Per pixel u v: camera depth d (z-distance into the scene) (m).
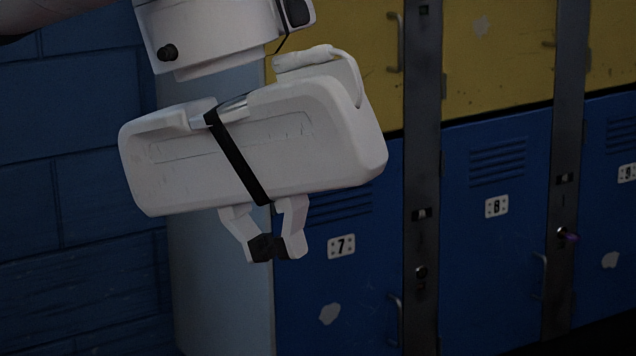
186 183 0.732
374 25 1.870
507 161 2.132
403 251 2.059
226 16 0.661
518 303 2.266
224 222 0.735
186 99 2.056
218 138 0.690
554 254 2.286
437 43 1.958
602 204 2.319
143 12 0.674
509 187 2.156
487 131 2.081
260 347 1.987
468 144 2.065
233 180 0.709
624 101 2.264
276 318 1.938
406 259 2.066
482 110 2.059
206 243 2.112
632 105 2.281
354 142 0.649
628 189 2.351
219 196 0.719
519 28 2.051
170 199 0.745
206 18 0.658
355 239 1.982
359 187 1.953
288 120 0.672
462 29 1.977
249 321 2.007
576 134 2.218
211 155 0.713
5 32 0.665
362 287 2.024
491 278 2.201
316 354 2.010
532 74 2.102
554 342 2.409
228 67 0.677
